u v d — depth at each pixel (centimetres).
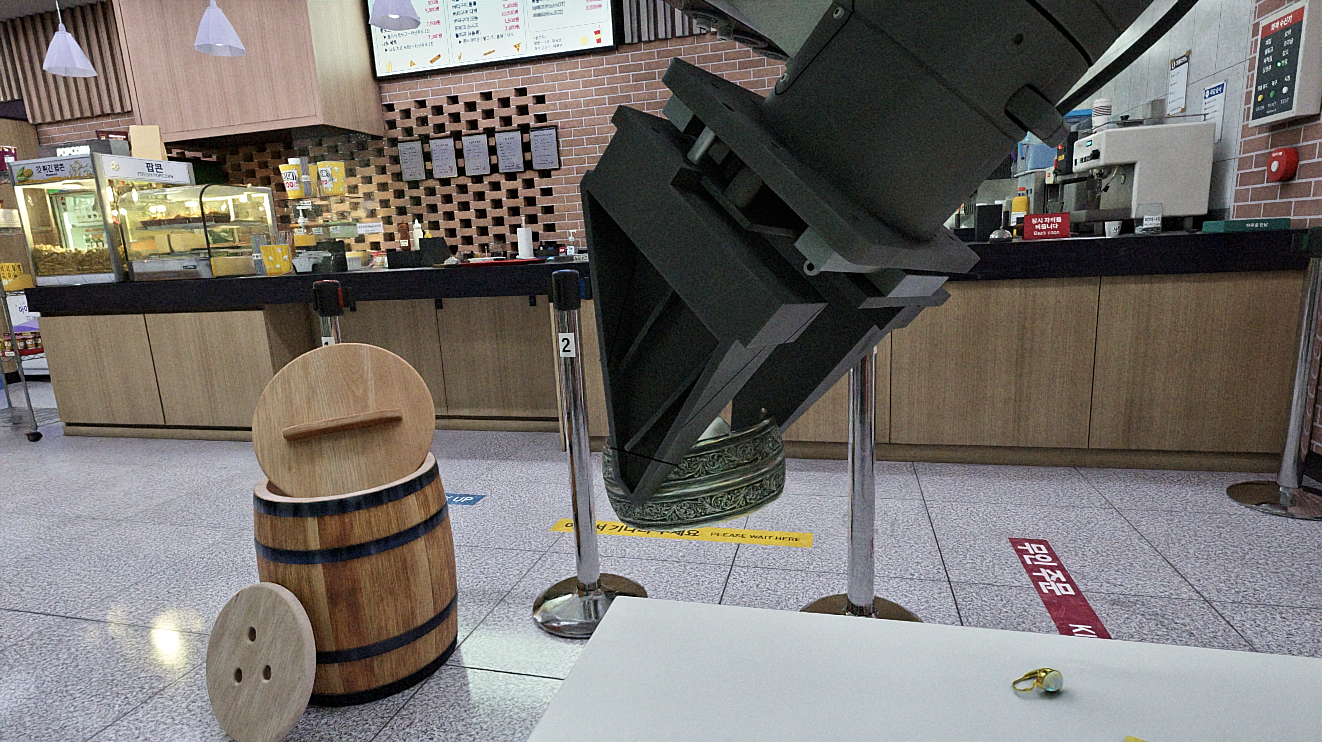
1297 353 219.3
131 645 179.0
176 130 525.9
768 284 15.6
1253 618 164.9
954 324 271.9
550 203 533.1
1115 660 34.3
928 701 32.0
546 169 526.7
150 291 371.6
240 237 614.6
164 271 379.0
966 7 14.8
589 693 33.9
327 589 142.7
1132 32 401.7
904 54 15.6
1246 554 195.9
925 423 282.4
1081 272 255.0
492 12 508.5
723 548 217.1
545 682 154.7
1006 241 263.8
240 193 394.6
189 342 374.3
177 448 372.1
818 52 17.1
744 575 199.0
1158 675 33.0
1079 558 198.6
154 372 385.2
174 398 385.2
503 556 219.7
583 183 18.5
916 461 287.9
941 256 18.9
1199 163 302.0
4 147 389.6
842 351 23.7
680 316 19.7
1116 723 30.0
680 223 16.7
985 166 17.2
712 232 16.1
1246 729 29.3
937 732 30.1
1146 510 228.7
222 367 371.8
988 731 29.9
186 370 378.8
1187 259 245.5
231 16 493.9
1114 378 261.1
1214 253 243.1
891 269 18.5
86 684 163.1
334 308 186.6
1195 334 251.3
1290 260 237.8
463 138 539.1
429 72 530.7
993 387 272.8
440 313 366.8
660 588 194.1
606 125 510.1
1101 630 163.1
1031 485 255.8
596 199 18.3
